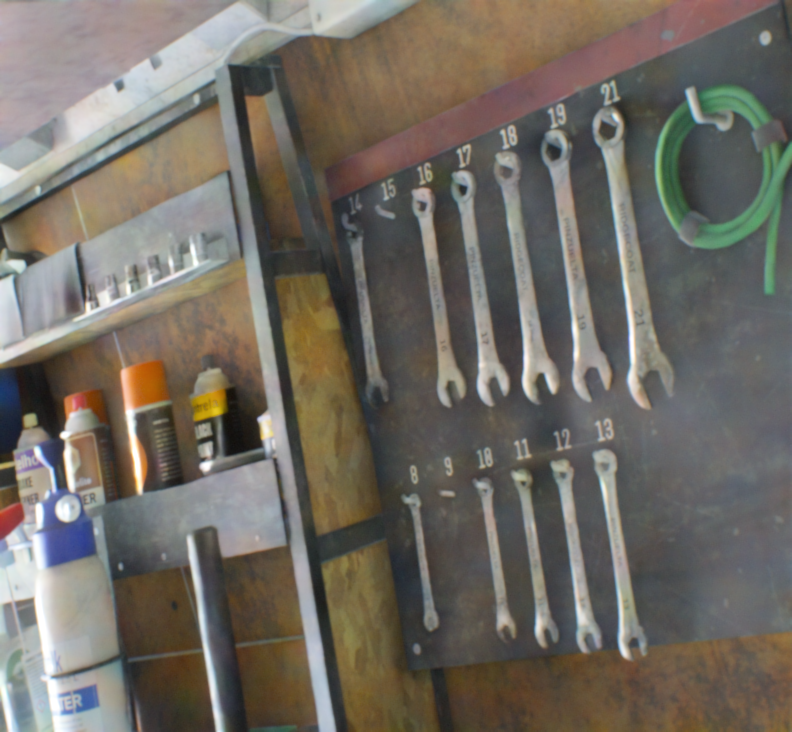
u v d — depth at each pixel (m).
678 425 1.302
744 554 1.264
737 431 1.261
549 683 1.561
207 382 1.754
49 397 2.060
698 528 1.295
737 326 1.254
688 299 1.287
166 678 2.045
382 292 1.551
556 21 1.380
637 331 1.298
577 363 1.346
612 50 1.321
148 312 1.823
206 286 1.724
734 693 1.402
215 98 1.674
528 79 1.391
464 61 1.462
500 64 1.434
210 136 1.733
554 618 1.416
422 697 1.622
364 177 1.553
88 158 1.845
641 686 1.478
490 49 1.437
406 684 1.603
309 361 1.567
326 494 1.550
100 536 1.749
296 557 1.512
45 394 2.055
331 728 1.492
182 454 1.911
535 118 1.392
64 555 1.670
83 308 1.740
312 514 1.519
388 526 1.567
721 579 1.282
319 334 1.589
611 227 1.339
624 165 1.304
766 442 1.242
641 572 1.341
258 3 1.598
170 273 1.621
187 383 1.870
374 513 1.611
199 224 1.583
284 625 1.855
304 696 1.841
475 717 1.640
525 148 1.403
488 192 1.439
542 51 1.398
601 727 1.517
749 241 1.241
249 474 1.551
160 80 1.772
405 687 1.600
